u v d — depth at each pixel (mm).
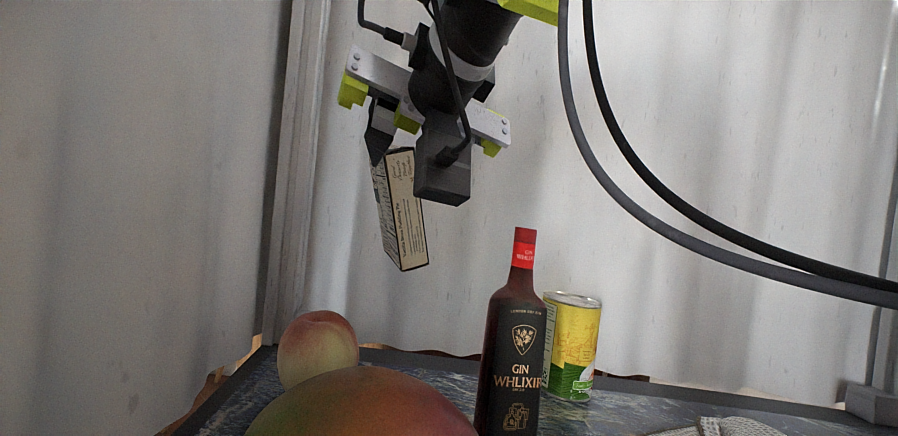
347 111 575
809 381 624
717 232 167
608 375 674
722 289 619
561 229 597
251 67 448
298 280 534
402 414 209
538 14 249
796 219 633
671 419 492
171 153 314
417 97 340
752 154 609
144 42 286
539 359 351
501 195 609
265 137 489
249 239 473
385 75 346
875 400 588
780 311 638
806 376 625
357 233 572
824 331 625
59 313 243
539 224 591
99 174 264
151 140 298
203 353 399
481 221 594
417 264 433
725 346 615
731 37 617
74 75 233
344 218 576
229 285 452
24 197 194
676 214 619
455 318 595
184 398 357
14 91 187
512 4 239
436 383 492
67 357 256
